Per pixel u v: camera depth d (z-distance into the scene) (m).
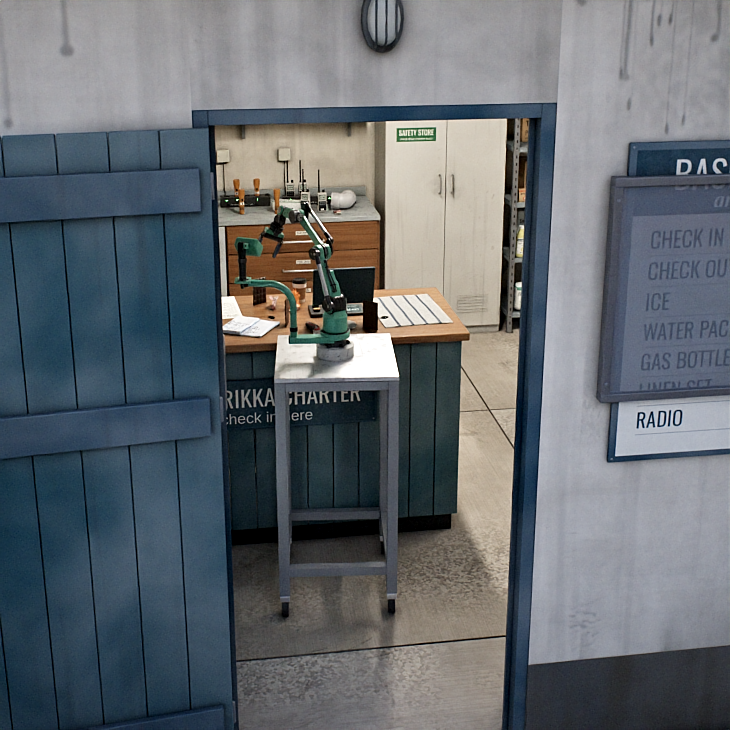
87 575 2.745
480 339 6.776
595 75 2.634
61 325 2.547
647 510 3.017
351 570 3.816
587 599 3.072
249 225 6.278
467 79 2.589
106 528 2.722
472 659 3.619
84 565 2.735
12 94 2.443
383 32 2.453
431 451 4.322
